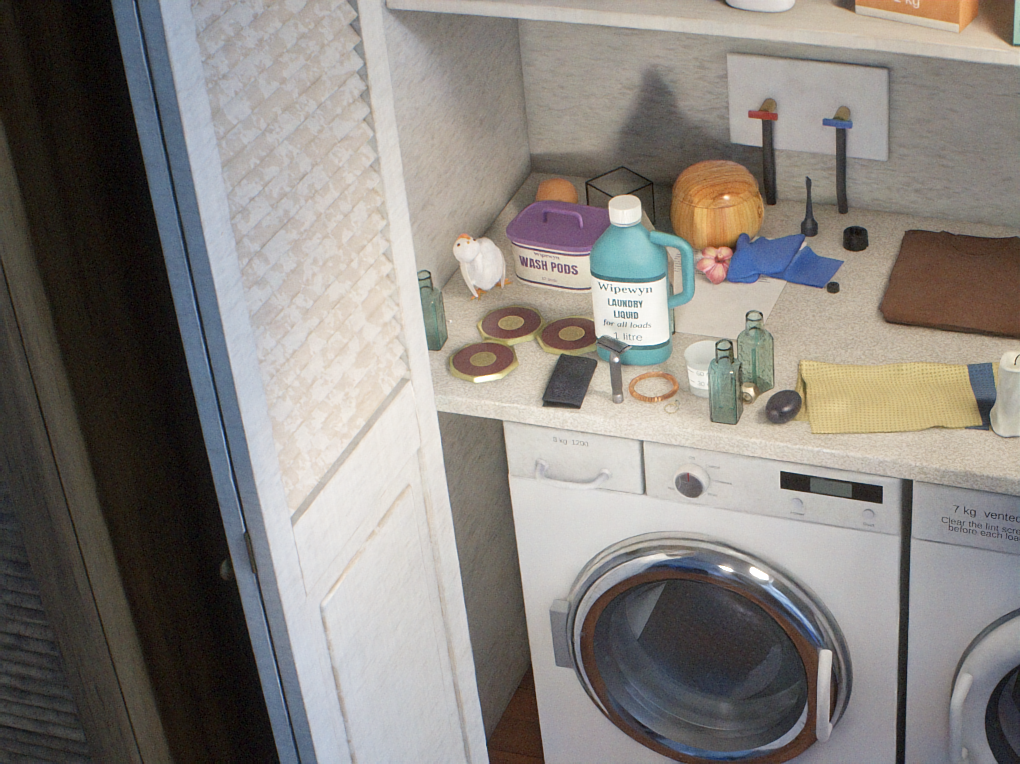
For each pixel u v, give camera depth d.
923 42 2.655
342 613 2.728
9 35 2.224
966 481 2.817
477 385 2.996
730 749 3.315
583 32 3.292
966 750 3.158
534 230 3.165
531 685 3.862
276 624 2.583
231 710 3.040
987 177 3.259
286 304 2.429
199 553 2.869
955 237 3.252
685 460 3.011
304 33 2.337
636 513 3.107
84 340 2.493
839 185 3.295
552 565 3.222
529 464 3.099
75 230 2.429
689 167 3.247
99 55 2.407
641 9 2.754
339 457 2.657
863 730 3.260
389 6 2.838
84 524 2.565
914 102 3.210
